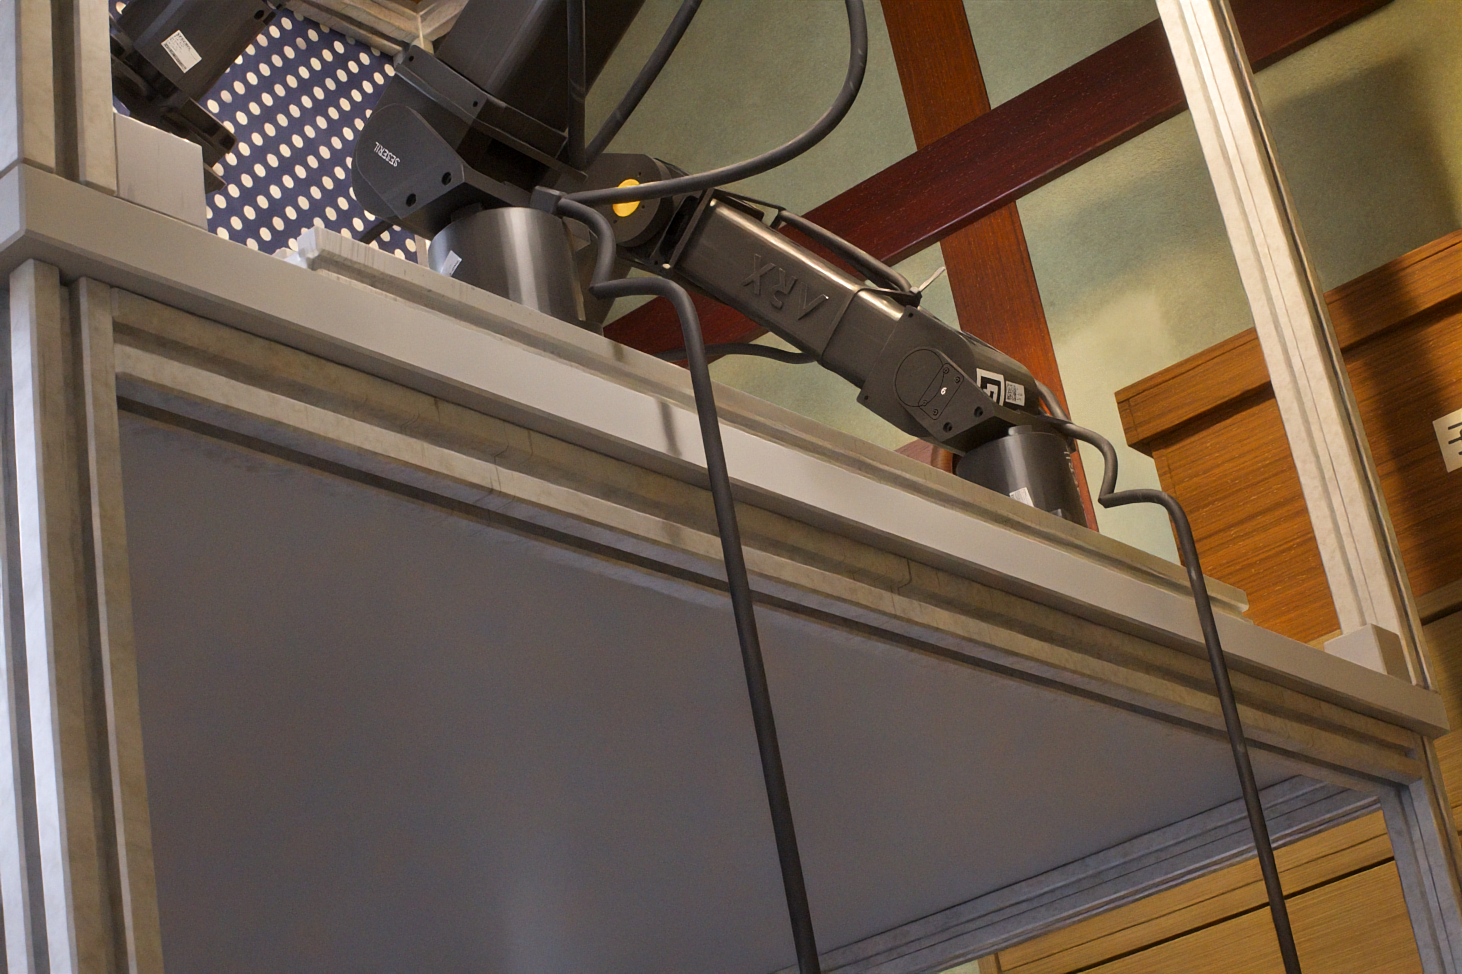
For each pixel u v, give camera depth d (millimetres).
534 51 1026
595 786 1317
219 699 1117
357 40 2267
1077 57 2733
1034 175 2706
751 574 999
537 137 1045
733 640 1155
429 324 882
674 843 1437
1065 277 2676
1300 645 1381
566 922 1556
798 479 1033
